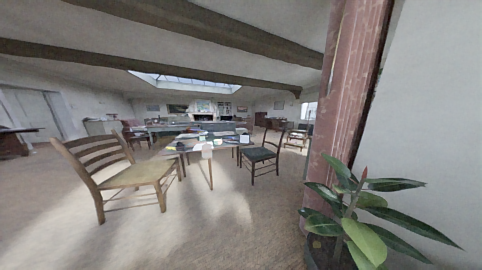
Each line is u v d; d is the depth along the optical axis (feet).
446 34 1.108
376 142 1.630
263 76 9.521
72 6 3.407
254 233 2.236
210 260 1.819
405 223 0.911
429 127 1.232
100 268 1.718
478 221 1.041
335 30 1.478
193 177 4.219
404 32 1.333
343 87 1.438
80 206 2.870
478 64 0.990
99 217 2.343
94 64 6.380
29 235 2.180
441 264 1.232
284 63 7.105
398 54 1.386
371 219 1.751
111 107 14.138
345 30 1.368
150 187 3.630
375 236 1.007
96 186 2.223
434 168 1.224
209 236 2.177
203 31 3.747
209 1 3.237
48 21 3.963
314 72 8.577
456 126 1.099
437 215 1.230
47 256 1.860
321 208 1.852
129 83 11.870
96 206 2.266
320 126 1.763
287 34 4.548
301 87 12.822
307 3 3.282
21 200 3.060
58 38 4.852
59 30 4.387
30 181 3.922
